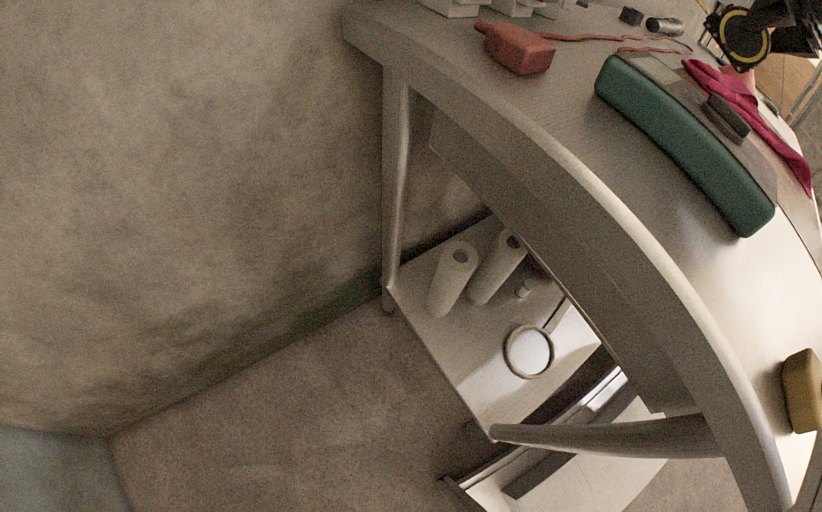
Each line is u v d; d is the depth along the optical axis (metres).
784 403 0.063
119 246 0.295
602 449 0.232
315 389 0.815
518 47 0.154
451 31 0.202
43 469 0.333
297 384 0.819
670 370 0.182
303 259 0.566
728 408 0.082
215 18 0.189
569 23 0.257
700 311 0.094
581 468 0.497
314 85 0.305
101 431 0.599
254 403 0.782
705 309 0.093
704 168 0.120
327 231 0.541
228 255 0.437
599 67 0.197
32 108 0.127
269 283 0.562
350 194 0.496
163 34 0.172
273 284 0.573
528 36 0.160
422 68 0.190
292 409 0.782
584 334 0.678
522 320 0.698
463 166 0.331
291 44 0.251
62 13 0.098
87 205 0.230
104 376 0.444
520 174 0.165
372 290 0.895
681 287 0.101
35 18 0.082
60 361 0.332
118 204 0.258
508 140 0.160
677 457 0.142
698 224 0.116
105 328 0.366
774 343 0.080
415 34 0.195
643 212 0.117
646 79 0.130
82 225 0.239
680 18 0.575
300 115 0.326
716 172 0.113
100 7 0.118
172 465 0.654
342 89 0.329
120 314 0.371
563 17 0.268
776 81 1.940
